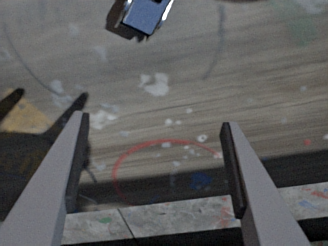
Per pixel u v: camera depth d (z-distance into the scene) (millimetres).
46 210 83
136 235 1788
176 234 1767
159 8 196
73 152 99
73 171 94
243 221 95
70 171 94
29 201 84
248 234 90
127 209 1650
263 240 82
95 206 362
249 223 90
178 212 1648
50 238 77
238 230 1723
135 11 198
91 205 361
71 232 1798
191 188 337
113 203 357
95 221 1724
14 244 75
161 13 198
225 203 1590
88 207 363
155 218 1686
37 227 79
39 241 76
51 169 92
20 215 81
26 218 80
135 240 1824
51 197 86
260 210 89
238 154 104
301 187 1500
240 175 100
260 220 87
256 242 84
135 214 1673
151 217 1683
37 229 79
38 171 91
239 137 110
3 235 76
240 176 99
